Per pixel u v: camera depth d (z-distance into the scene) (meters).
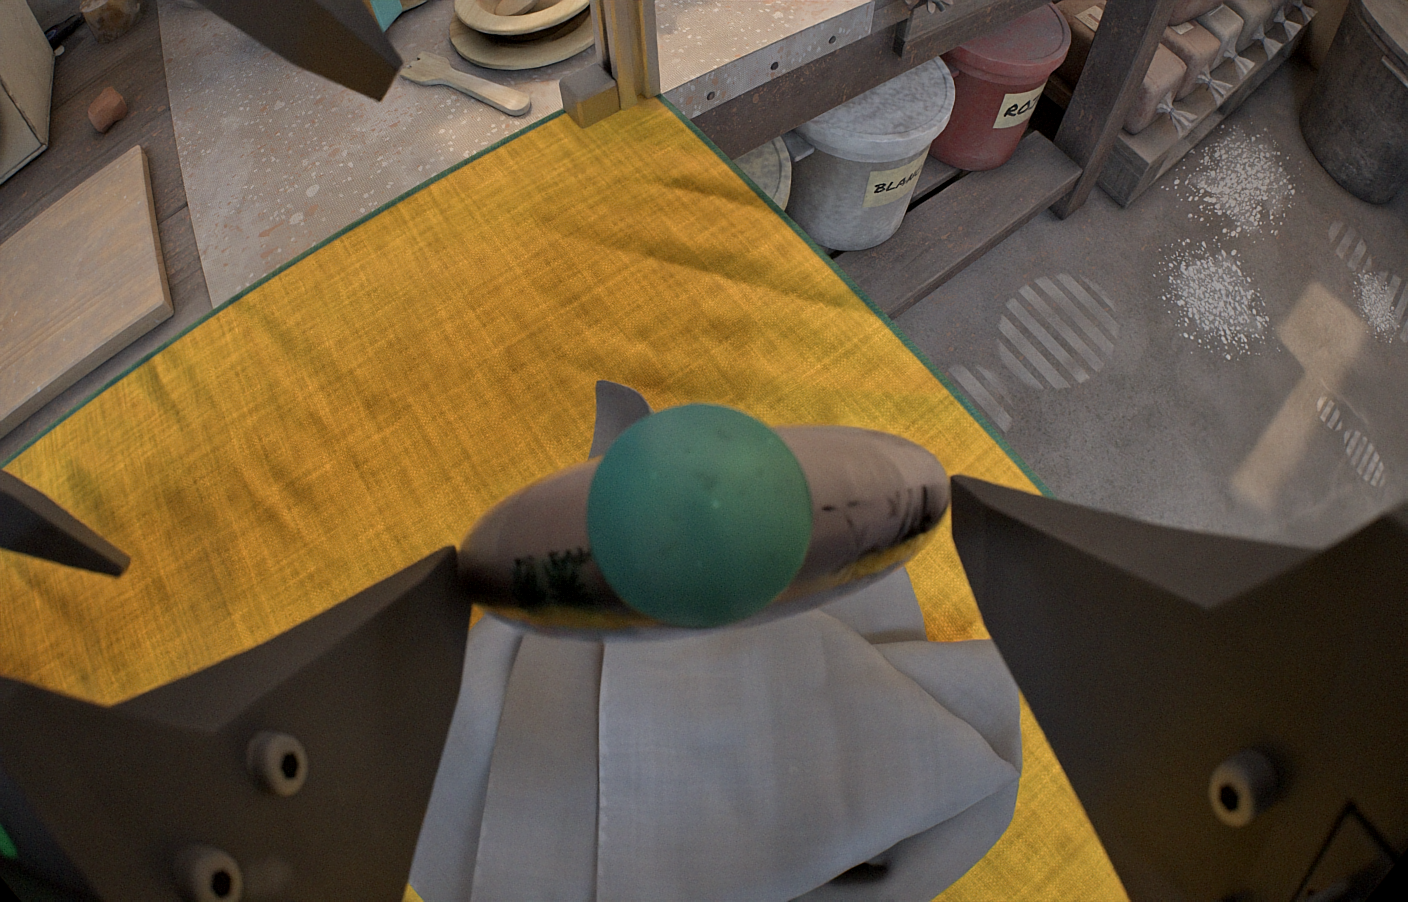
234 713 0.055
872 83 0.722
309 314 0.282
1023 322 1.344
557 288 0.286
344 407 0.261
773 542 0.075
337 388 0.265
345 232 0.304
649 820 0.173
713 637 0.208
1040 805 0.182
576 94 0.317
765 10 0.593
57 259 0.460
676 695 0.194
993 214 1.288
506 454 0.251
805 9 0.594
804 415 0.257
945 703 0.184
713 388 0.263
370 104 0.549
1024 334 1.330
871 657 0.186
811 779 0.169
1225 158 1.577
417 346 0.274
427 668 0.089
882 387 0.261
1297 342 1.294
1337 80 1.433
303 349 0.274
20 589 0.213
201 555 0.228
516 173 0.318
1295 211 1.489
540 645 0.200
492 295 0.285
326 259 0.297
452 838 0.180
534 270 0.291
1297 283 1.375
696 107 0.572
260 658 0.067
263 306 0.285
